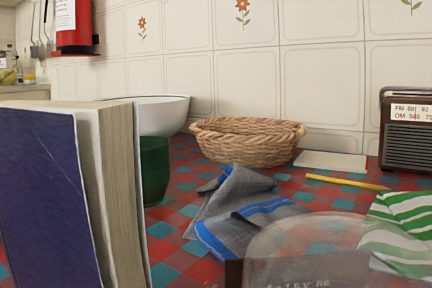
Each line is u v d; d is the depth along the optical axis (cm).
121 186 14.8
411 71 50.1
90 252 12.7
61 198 13.3
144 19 95.9
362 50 55.9
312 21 62.0
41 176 13.9
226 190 37.4
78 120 13.6
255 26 71.0
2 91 126.0
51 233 14.2
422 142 40.4
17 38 178.3
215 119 70.3
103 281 14.2
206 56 81.2
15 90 131.3
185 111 71.3
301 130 53.4
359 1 55.2
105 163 13.6
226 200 37.3
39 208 14.4
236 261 19.9
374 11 53.5
